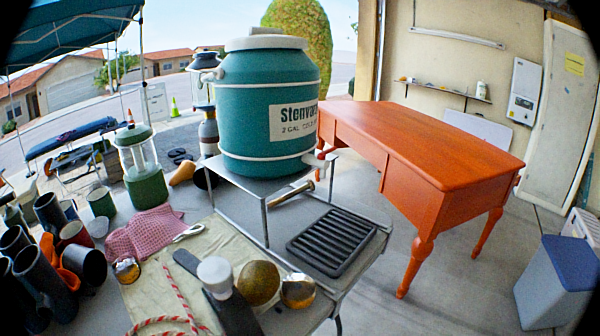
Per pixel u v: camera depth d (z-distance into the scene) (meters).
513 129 1.946
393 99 2.904
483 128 2.151
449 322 0.905
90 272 0.355
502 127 1.986
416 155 0.945
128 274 0.360
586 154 1.131
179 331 0.295
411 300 1.080
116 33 2.799
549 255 0.680
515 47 1.576
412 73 2.598
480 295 1.009
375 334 0.922
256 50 0.388
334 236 0.515
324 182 2.253
